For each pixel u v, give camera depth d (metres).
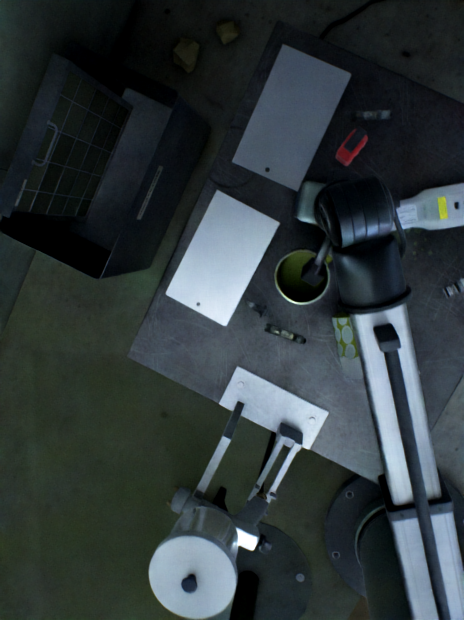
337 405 1.020
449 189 0.891
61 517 2.095
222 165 0.991
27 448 2.075
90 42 1.660
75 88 1.429
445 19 1.687
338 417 1.023
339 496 1.884
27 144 1.379
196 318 1.035
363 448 1.025
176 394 1.967
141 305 1.940
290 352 1.019
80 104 1.492
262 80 0.962
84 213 1.858
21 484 2.098
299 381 1.024
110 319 1.963
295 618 2.006
